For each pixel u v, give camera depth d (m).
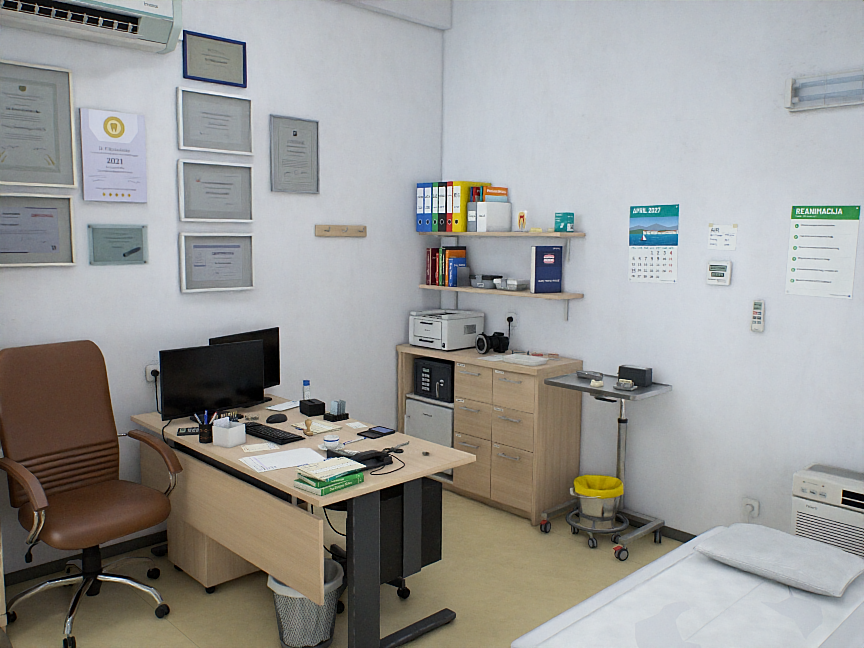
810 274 3.508
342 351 4.760
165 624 3.182
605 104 4.237
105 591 3.469
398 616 3.267
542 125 4.566
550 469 4.348
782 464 3.670
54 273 3.535
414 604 3.374
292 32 4.301
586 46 4.299
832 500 3.220
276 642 3.050
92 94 3.580
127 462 3.860
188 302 4.012
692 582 2.267
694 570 2.349
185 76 3.860
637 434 4.247
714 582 2.268
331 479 2.671
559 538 4.124
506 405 4.379
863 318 3.361
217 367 3.694
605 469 4.422
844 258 3.397
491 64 4.823
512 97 4.718
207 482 3.248
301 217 4.457
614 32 4.161
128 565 3.742
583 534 4.182
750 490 3.796
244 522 3.034
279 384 4.320
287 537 2.802
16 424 3.196
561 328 4.577
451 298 5.246
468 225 4.738
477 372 4.528
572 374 4.308
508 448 4.393
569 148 4.436
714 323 3.868
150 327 3.880
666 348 4.076
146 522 3.167
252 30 4.127
